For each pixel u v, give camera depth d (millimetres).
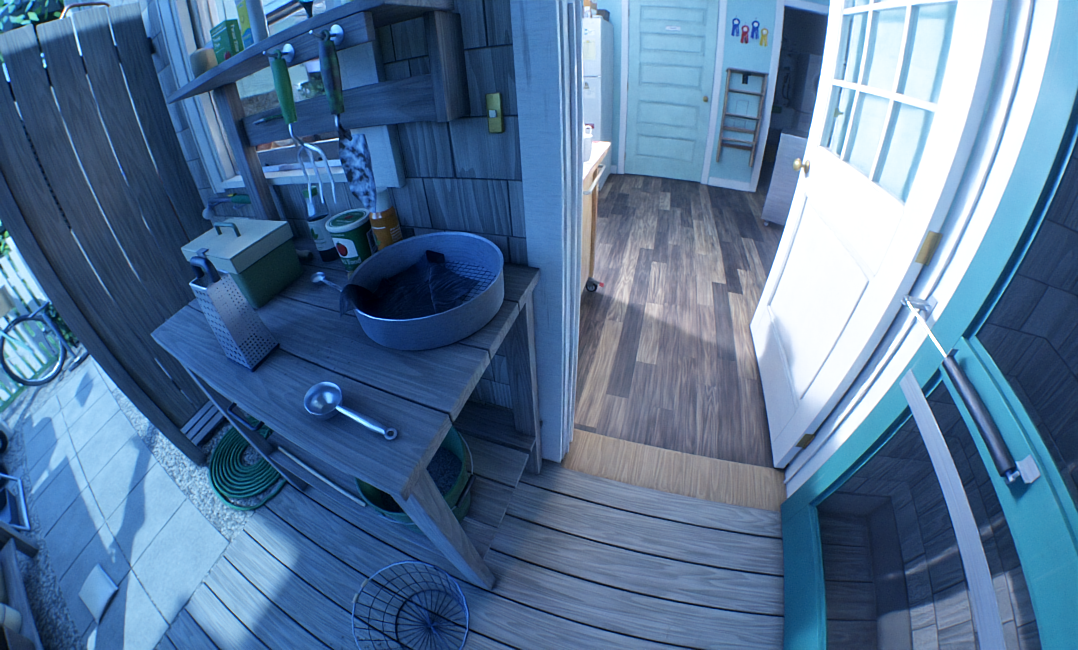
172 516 1071
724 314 1972
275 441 1130
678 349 1783
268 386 568
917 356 560
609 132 3595
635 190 3617
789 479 1106
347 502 960
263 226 793
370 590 957
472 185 774
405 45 619
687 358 1728
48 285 650
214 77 545
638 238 2757
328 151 896
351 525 1145
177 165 1067
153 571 852
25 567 605
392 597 888
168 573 865
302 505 1195
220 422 1516
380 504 824
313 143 897
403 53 631
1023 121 266
